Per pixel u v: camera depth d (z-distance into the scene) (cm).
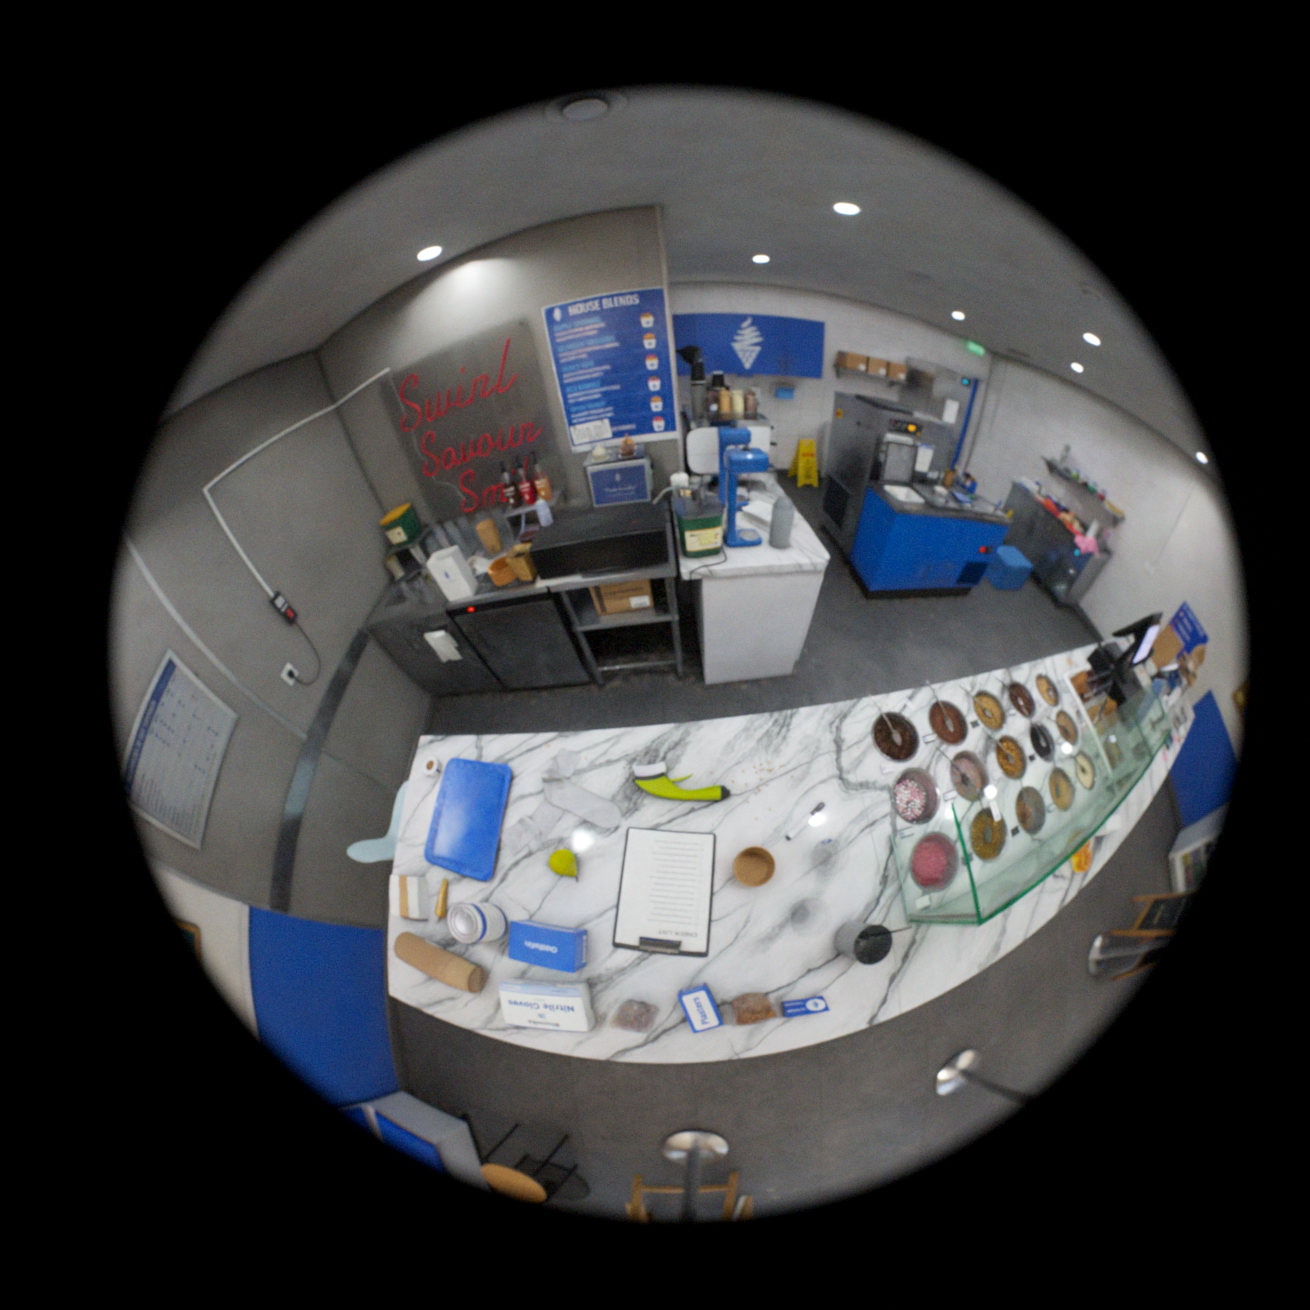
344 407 97.0
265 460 58.7
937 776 76.2
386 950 94.5
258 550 68.0
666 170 30.3
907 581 228.9
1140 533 102.8
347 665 131.9
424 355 95.3
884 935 47.1
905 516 182.5
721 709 199.9
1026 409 207.7
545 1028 39.7
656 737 94.0
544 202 39.4
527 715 206.1
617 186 38.3
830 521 281.2
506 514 163.6
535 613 159.0
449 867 68.0
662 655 229.1
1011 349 150.9
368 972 73.7
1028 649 201.0
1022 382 190.4
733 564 140.7
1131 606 134.5
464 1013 41.7
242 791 50.6
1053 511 204.7
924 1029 64.4
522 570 144.9
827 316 235.3
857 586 260.4
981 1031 47.5
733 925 60.9
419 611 147.4
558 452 158.4
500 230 50.3
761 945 57.0
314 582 107.9
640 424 151.2
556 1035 41.8
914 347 243.9
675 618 172.3
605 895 67.2
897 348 251.2
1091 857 40.7
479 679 197.8
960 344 218.6
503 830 77.7
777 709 196.5
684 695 208.1
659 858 72.5
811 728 91.4
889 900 58.3
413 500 160.5
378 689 157.0
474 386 115.9
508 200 30.9
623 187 39.5
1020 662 194.2
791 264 136.3
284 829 67.5
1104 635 180.1
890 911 56.4
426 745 95.0
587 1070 72.3
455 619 155.5
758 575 146.2
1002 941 39.9
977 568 218.8
